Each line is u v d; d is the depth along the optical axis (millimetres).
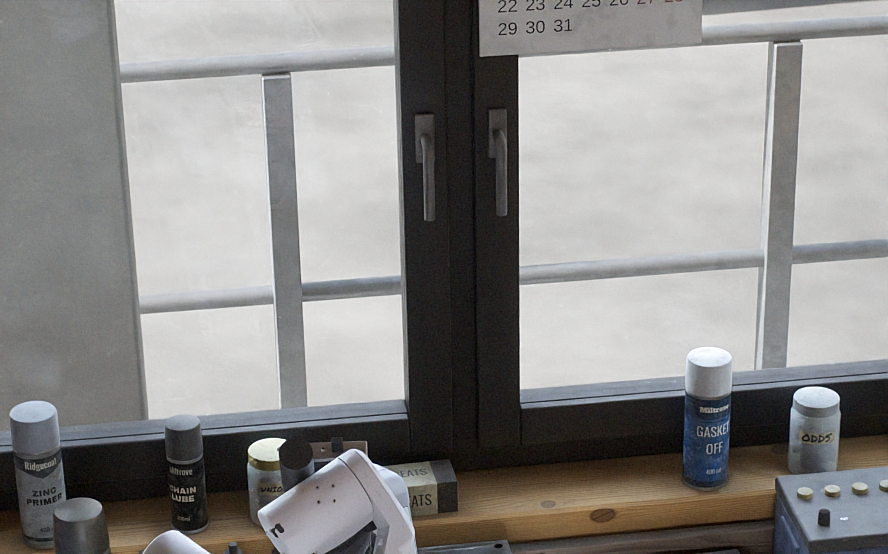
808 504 3120
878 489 3152
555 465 3332
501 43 3006
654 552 3234
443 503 3209
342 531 2265
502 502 3240
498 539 3225
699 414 3210
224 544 3166
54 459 3102
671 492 3257
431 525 3200
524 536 3229
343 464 2264
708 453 3233
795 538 3112
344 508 2249
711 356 3201
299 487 2260
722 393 3197
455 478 3205
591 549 3216
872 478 3179
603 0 3001
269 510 2246
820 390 3273
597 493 3258
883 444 3370
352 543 2311
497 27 2996
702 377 3184
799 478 3183
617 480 3290
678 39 3039
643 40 3032
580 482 3287
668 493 3254
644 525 3250
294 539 2233
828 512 3063
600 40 3024
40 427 3069
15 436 3081
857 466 3313
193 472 3139
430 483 3193
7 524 3208
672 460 3339
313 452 2405
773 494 3259
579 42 3021
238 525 3196
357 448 2409
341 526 2256
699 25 3034
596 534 3245
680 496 3246
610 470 3316
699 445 3231
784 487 3162
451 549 3135
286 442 2269
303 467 2259
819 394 3262
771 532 3247
